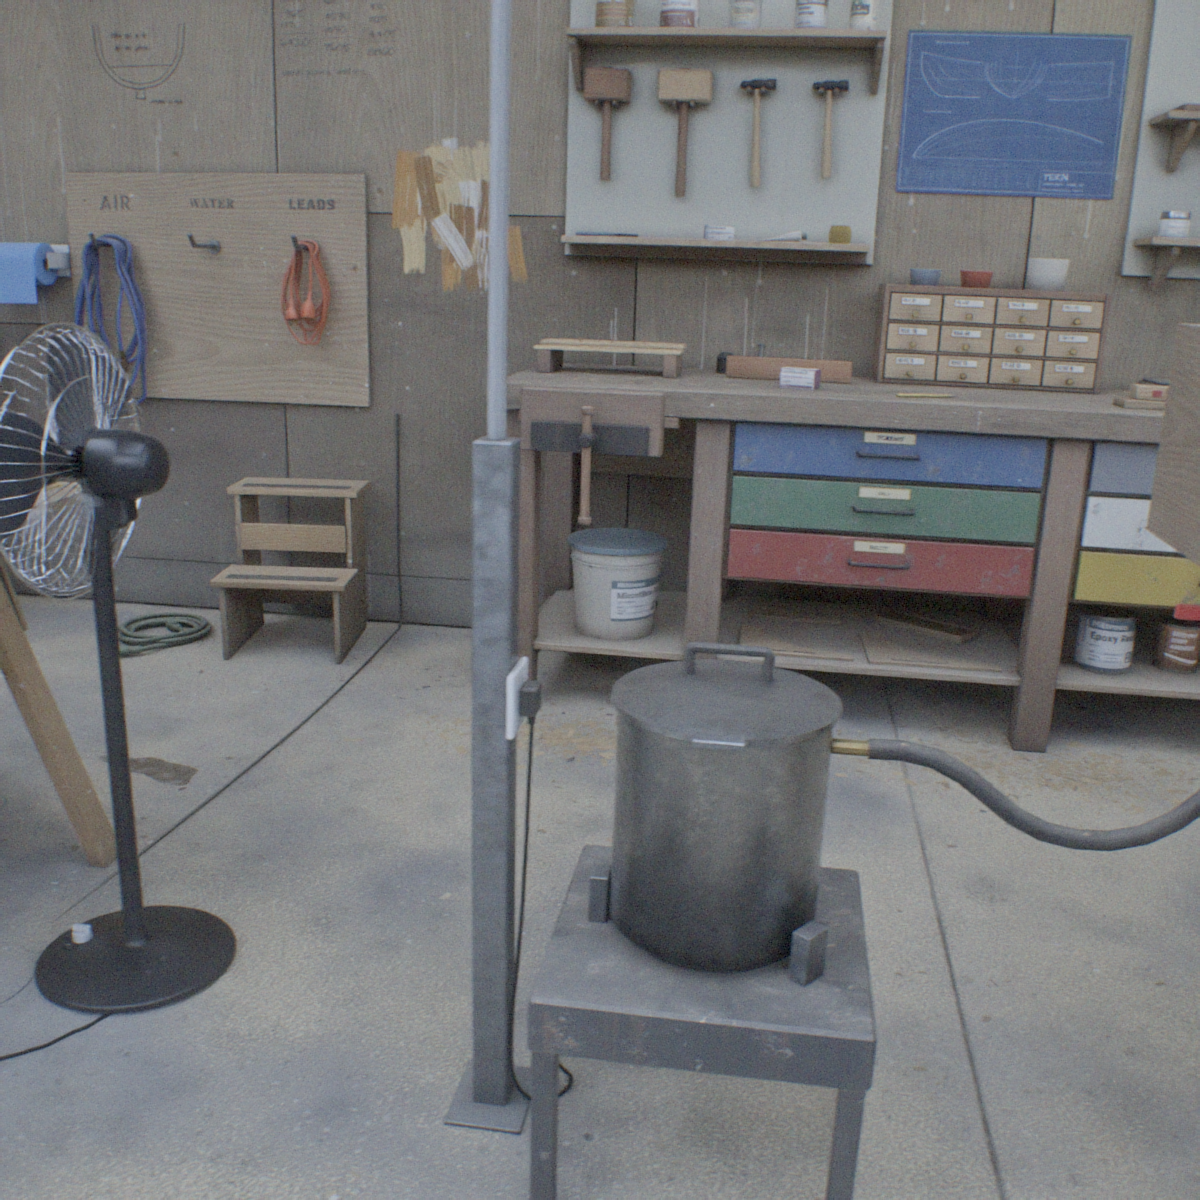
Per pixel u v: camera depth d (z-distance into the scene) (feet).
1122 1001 6.411
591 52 10.930
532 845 8.017
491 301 4.507
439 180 11.522
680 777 4.492
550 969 4.762
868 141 10.772
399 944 6.782
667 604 11.670
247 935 6.813
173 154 11.855
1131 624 9.853
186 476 12.779
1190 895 7.569
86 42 11.681
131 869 6.327
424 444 12.271
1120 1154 5.247
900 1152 5.246
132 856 6.316
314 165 11.671
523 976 6.514
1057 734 10.283
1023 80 10.480
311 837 8.021
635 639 10.523
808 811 4.625
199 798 8.542
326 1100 5.471
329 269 11.861
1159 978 6.634
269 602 12.573
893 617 11.258
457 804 8.596
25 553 13.341
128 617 12.816
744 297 11.387
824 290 11.256
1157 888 7.652
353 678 11.148
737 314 11.440
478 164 11.425
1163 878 7.786
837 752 4.782
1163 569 9.291
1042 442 9.177
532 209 11.466
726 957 4.653
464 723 10.134
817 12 10.173
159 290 12.191
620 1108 5.489
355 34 11.272
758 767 4.436
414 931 6.923
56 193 12.151
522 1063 5.787
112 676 6.041
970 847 8.164
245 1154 5.107
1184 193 10.471
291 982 6.379
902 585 9.650
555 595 11.867
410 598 12.757
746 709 4.567
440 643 12.271
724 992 4.642
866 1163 5.175
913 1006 6.335
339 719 10.130
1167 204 10.518
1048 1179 5.092
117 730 6.118
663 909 4.673
